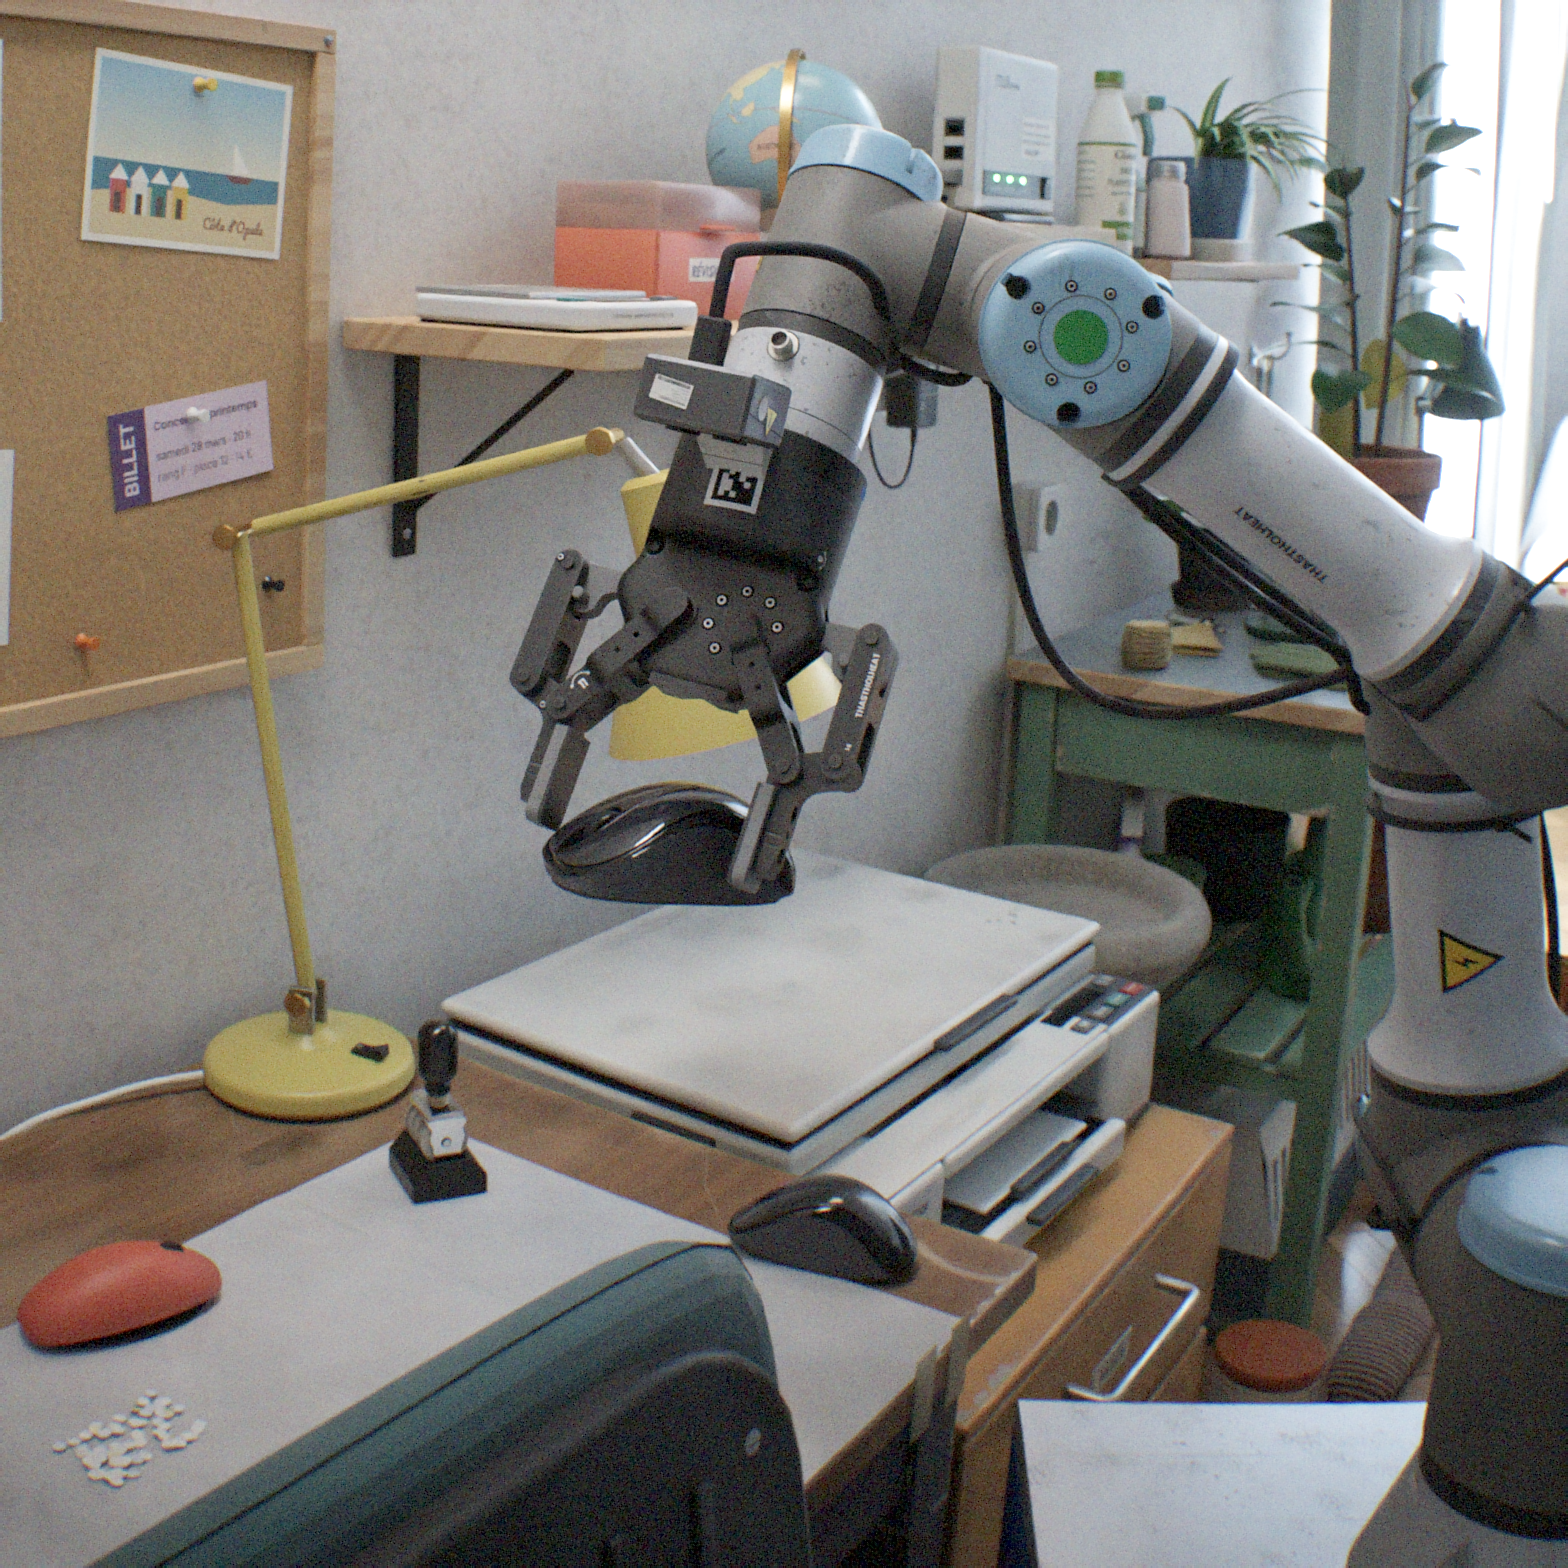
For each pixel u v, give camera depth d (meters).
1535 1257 0.586
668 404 0.639
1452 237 3.611
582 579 0.719
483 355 1.104
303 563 1.138
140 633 1.037
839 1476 0.720
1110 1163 1.218
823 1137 1.044
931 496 1.871
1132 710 0.772
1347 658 0.682
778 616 0.685
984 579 1.991
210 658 1.082
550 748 0.688
